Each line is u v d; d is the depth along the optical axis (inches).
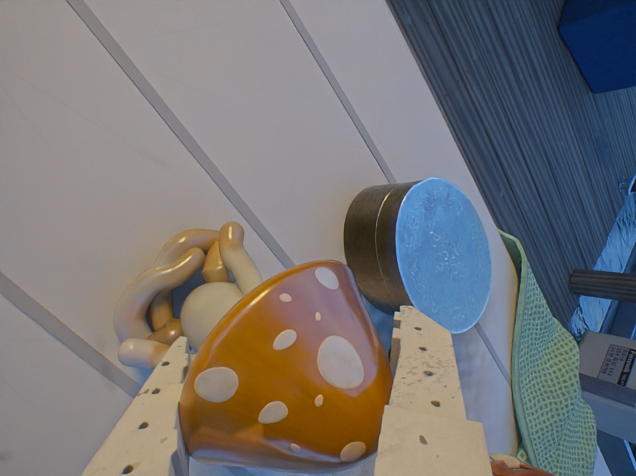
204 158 6.20
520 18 52.23
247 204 6.67
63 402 5.17
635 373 53.17
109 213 5.45
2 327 4.77
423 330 4.14
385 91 8.48
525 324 11.79
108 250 5.45
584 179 65.15
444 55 42.96
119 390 5.57
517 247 11.66
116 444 2.72
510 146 51.19
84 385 5.31
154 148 5.78
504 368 11.53
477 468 2.12
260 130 6.77
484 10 47.22
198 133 6.15
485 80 47.59
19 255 4.86
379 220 6.90
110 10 5.38
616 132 73.66
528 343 12.02
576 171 63.23
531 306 11.84
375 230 6.96
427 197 6.87
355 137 8.01
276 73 6.93
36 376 4.99
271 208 6.93
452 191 7.27
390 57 8.54
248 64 6.61
